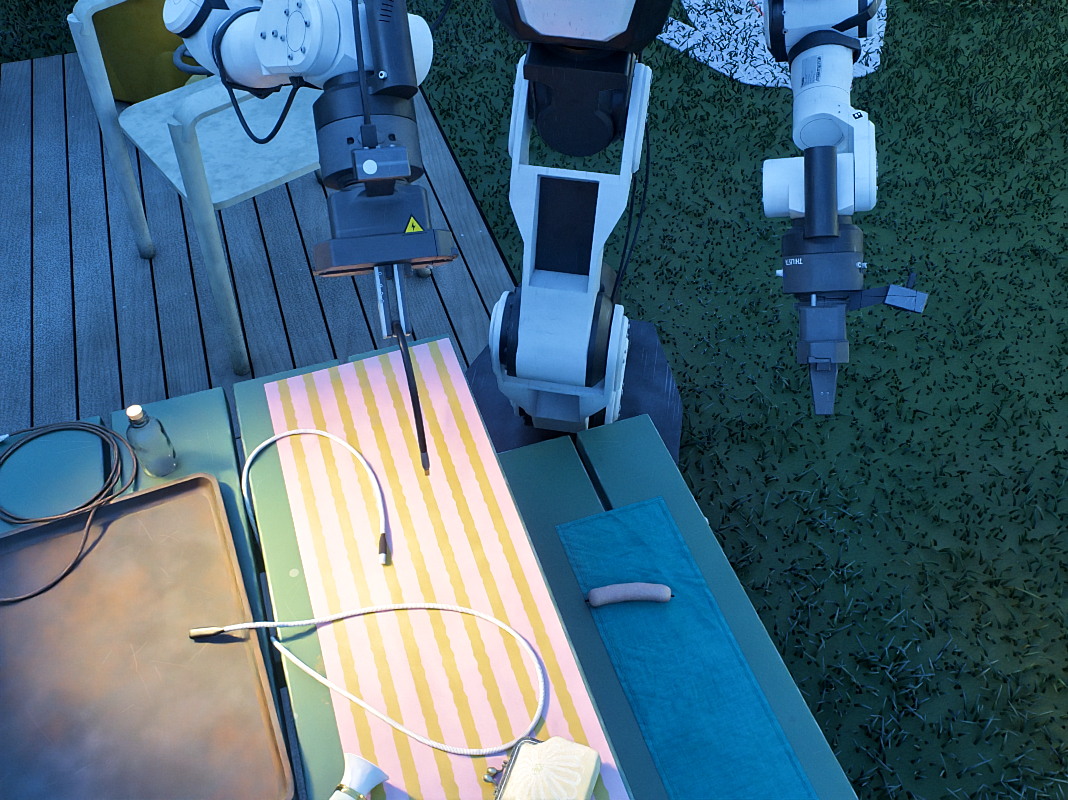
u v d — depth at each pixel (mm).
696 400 2105
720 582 1322
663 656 1248
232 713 896
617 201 1238
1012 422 2075
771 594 1792
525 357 1351
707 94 2917
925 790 1559
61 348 2185
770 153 2719
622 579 1322
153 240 2437
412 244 796
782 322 2270
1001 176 2661
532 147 2724
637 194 2587
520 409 1717
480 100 2879
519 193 1252
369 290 2324
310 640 947
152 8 2597
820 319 1026
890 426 2057
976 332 2256
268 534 1027
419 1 3278
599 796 851
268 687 896
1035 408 2103
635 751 1167
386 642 945
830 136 1093
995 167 2689
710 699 1211
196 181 1768
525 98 1228
